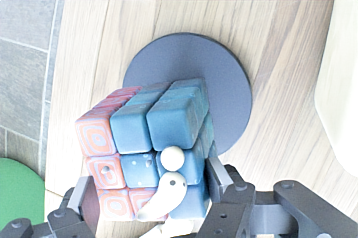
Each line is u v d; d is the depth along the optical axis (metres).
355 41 0.158
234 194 0.134
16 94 1.416
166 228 0.299
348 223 0.100
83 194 0.152
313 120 0.266
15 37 1.323
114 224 0.346
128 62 0.283
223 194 0.135
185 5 0.257
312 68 0.253
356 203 0.281
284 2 0.241
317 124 0.266
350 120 0.157
